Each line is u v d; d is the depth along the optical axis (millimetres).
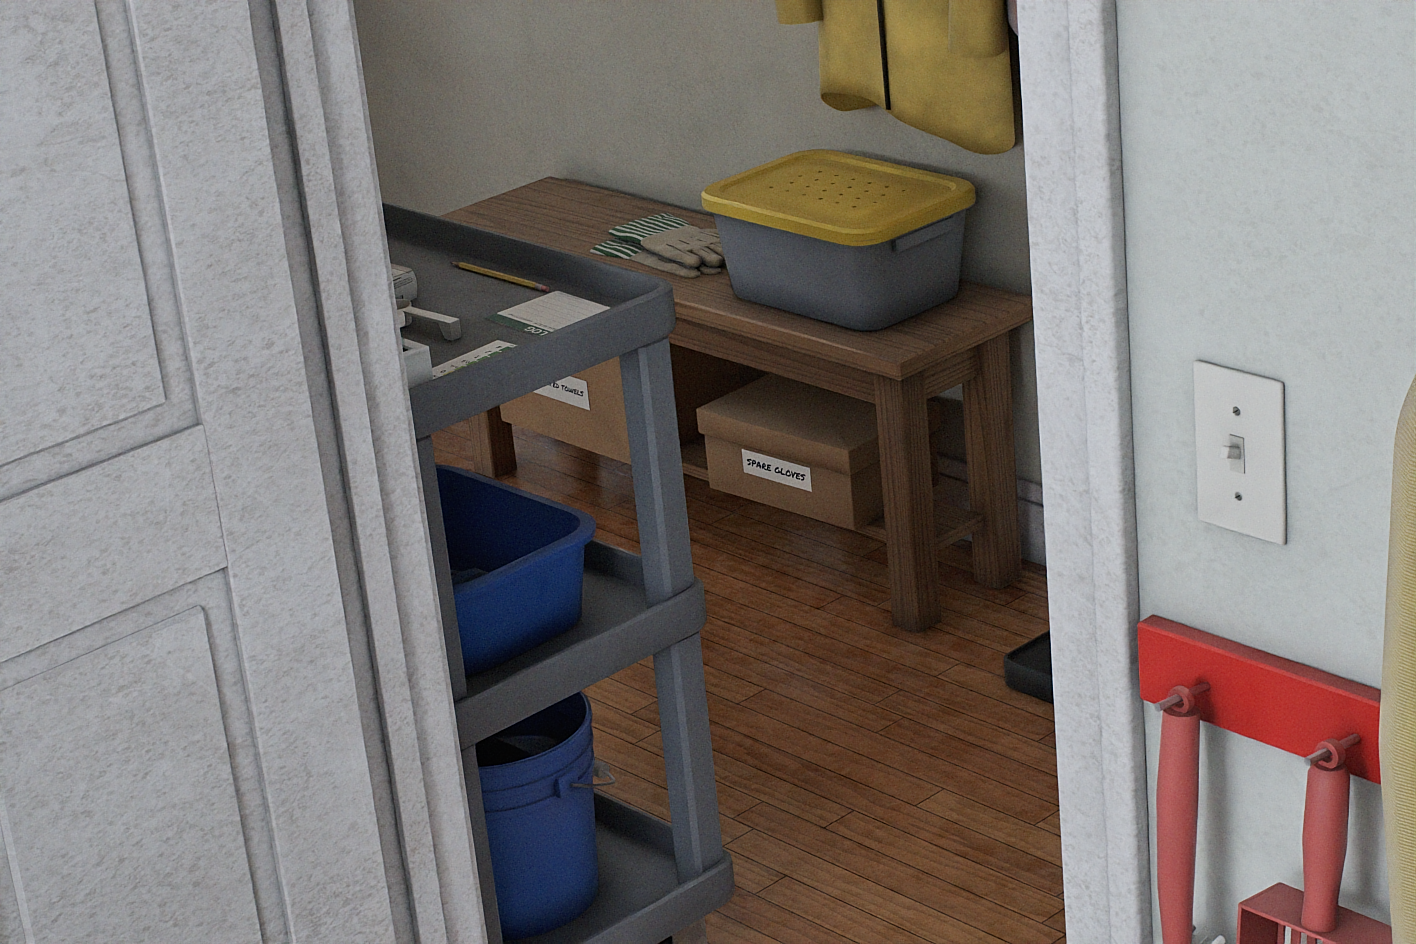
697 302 4468
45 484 2558
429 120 5370
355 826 2885
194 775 2739
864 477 4449
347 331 2778
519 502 3425
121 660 2653
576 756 3403
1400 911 1766
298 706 2801
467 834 3054
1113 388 1974
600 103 4997
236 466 2688
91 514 2593
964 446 4627
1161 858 2016
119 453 2609
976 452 4437
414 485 2891
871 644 4374
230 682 2751
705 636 4447
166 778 2718
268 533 2730
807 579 4596
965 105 4240
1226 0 1818
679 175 4910
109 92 2512
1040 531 4544
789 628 4447
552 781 3373
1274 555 1942
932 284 4332
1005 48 4193
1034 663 4197
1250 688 1973
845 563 4637
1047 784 3953
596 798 3663
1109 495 2009
